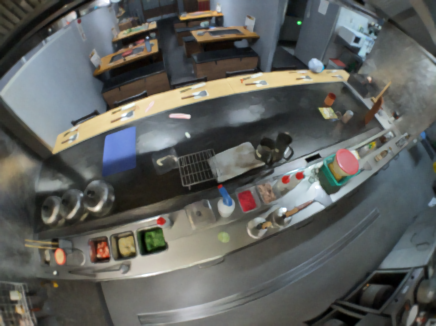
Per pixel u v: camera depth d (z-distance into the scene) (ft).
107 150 3.335
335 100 4.359
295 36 12.867
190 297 3.964
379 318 1.464
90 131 3.651
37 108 2.695
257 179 3.171
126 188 2.902
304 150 3.369
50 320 1.075
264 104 4.071
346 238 4.776
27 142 2.508
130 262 2.204
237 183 3.130
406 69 2.759
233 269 4.469
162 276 4.270
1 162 1.532
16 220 1.672
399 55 2.784
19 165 2.175
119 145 3.403
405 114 3.434
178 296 3.958
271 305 3.791
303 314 3.492
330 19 6.493
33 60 2.217
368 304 2.505
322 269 4.269
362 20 5.962
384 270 3.158
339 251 4.543
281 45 12.595
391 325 1.040
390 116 4.130
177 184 2.973
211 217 2.170
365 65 4.417
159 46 9.328
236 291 4.094
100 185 2.654
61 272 1.832
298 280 4.166
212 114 3.860
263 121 3.765
